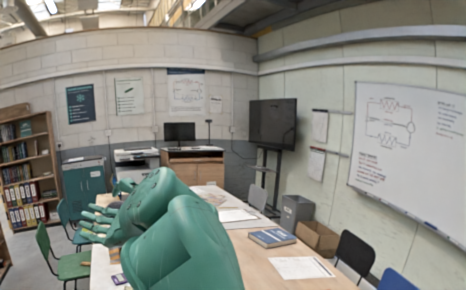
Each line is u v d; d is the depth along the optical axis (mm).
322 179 2789
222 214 1857
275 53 2635
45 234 1831
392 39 1022
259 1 1955
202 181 3736
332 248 2698
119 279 1166
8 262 2844
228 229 1634
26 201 3642
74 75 3000
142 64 3046
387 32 988
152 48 2951
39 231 1666
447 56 629
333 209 2725
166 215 257
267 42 2785
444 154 1109
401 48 1005
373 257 1295
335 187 2612
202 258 229
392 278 1092
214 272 232
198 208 256
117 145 3735
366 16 1114
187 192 298
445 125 987
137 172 3435
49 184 3841
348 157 2265
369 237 2250
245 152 4107
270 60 2923
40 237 1653
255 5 2095
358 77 1672
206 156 3956
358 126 1958
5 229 4118
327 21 1604
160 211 288
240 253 1356
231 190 4457
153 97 3387
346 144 2230
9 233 3927
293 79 2652
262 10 2210
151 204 280
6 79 2767
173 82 3309
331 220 2800
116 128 3589
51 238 3575
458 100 755
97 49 2829
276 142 3200
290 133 2849
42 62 2765
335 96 2105
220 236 260
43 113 3143
